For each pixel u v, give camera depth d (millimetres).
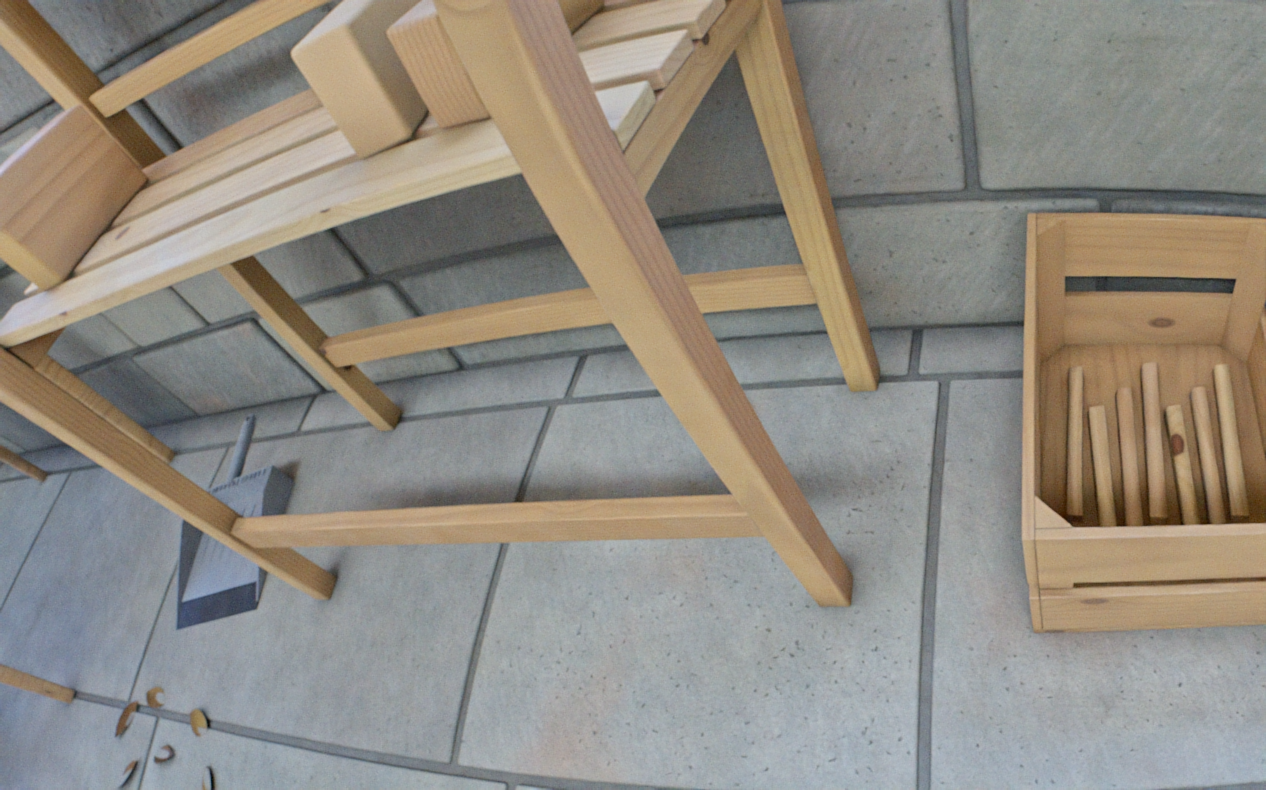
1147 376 814
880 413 798
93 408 522
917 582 706
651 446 760
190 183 280
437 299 674
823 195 582
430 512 507
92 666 503
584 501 525
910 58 542
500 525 514
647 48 304
